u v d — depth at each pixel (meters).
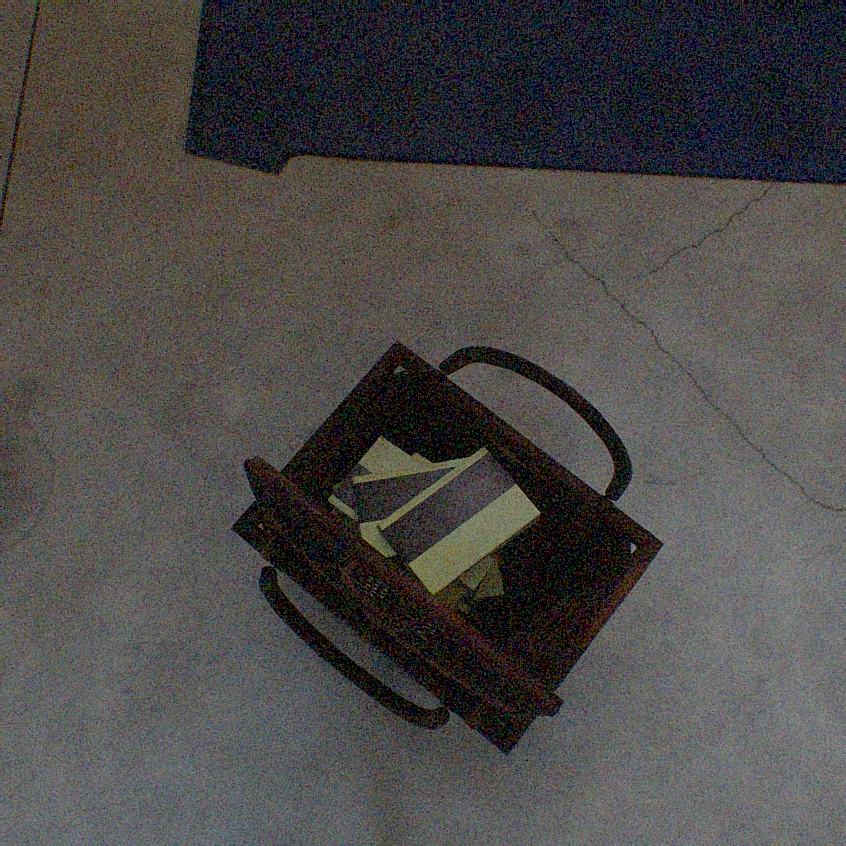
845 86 1.504
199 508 1.287
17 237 1.386
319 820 1.185
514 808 1.200
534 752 1.219
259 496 0.904
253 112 1.459
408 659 1.018
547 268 1.411
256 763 1.201
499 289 1.398
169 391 1.331
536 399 1.353
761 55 1.510
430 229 1.420
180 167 1.430
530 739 1.224
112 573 1.258
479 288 1.397
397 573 0.792
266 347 1.356
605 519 1.077
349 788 1.197
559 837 1.192
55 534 1.269
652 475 1.329
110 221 1.400
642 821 1.202
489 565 1.132
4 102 1.447
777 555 1.306
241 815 1.183
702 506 1.320
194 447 1.311
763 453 1.346
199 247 1.395
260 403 1.333
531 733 1.226
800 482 1.336
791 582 1.296
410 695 1.232
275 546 1.044
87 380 1.330
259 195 1.423
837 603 1.291
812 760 1.232
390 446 1.173
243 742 1.207
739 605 1.284
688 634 1.270
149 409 1.323
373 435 1.223
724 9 1.527
